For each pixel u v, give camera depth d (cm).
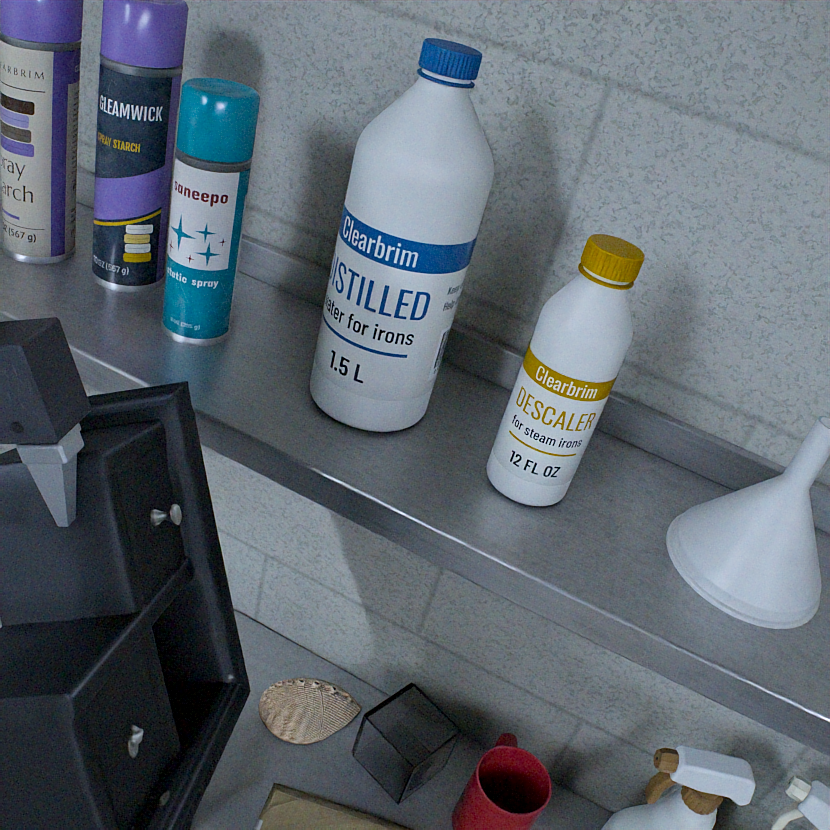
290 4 64.9
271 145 71.6
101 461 44.1
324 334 59.1
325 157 70.0
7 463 44.5
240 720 90.3
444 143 49.7
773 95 53.3
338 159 69.5
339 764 88.7
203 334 65.1
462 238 53.5
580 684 84.6
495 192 65.0
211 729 51.1
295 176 72.0
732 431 65.4
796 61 51.8
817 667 51.2
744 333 61.5
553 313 51.5
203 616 56.1
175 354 63.8
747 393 63.5
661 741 83.5
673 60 55.1
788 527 52.9
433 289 54.7
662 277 62.4
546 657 84.9
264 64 68.3
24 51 60.0
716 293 61.1
